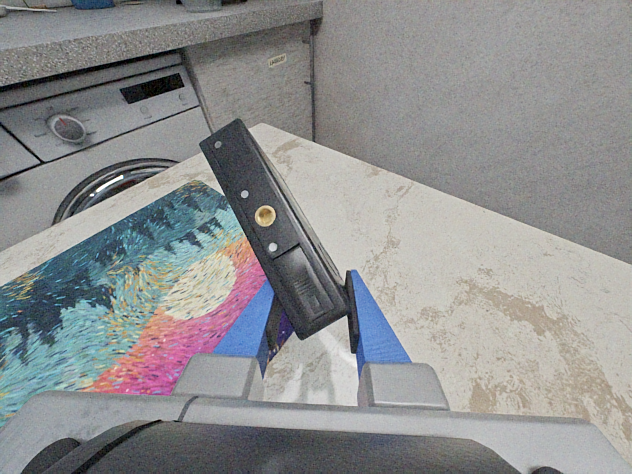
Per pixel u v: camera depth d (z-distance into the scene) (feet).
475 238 0.962
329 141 3.646
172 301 0.783
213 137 0.299
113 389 0.621
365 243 0.952
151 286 0.821
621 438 0.553
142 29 1.432
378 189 1.180
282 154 1.412
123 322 0.738
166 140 2.044
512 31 1.803
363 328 0.233
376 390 0.176
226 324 0.730
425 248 0.931
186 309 0.764
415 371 0.188
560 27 1.656
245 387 0.178
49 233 1.009
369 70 2.622
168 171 1.308
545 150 2.131
